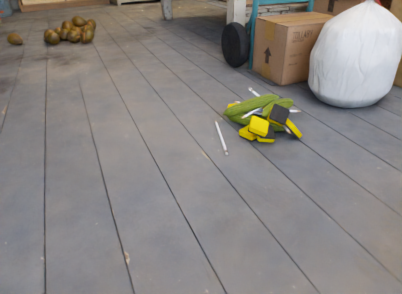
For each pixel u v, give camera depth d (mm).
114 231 579
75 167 756
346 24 892
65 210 627
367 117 962
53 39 1798
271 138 825
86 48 1739
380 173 717
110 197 661
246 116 897
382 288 468
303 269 502
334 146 820
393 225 577
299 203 636
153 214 616
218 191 673
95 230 581
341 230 571
